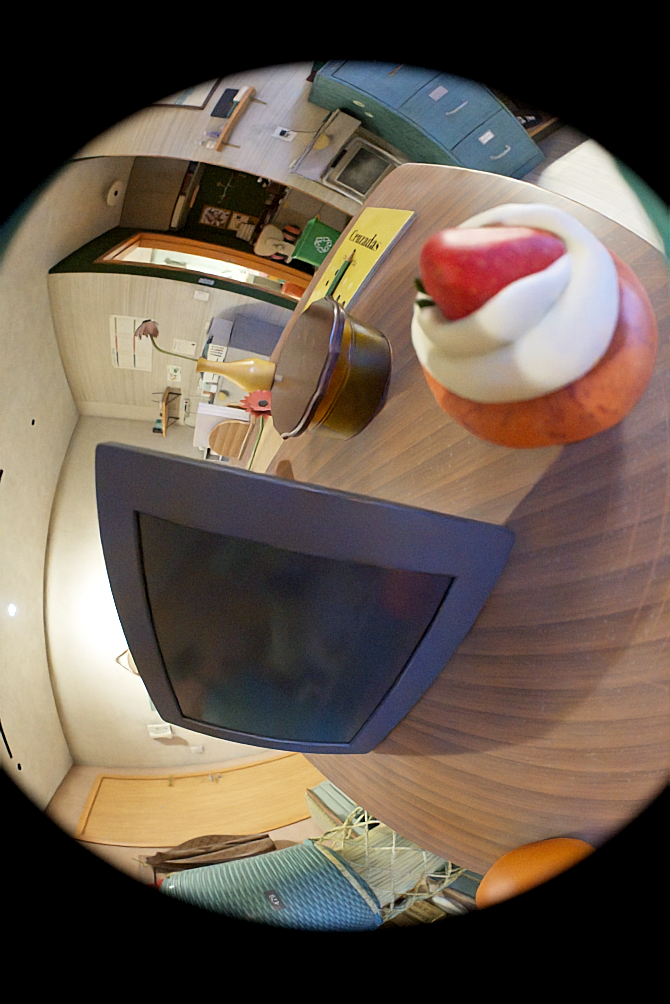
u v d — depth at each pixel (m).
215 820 0.686
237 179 1.182
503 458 0.096
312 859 0.198
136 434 2.311
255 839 0.539
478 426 0.060
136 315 1.299
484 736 0.078
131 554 0.076
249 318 1.662
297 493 0.075
